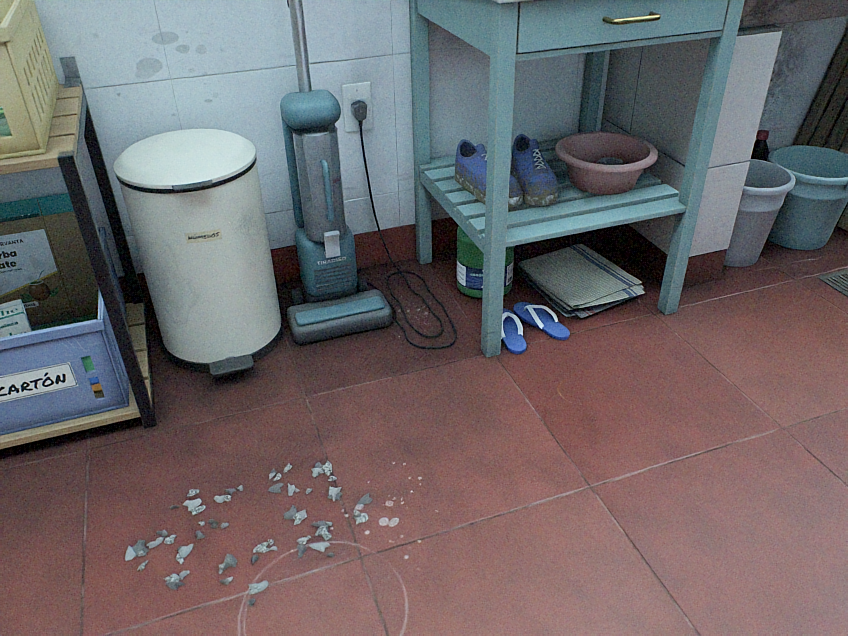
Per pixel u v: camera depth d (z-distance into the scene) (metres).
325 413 1.547
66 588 1.200
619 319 1.820
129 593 1.190
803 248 2.091
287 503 1.343
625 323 1.805
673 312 1.838
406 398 1.583
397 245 2.048
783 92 2.236
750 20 1.575
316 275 1.752
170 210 1.438
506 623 1.135
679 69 1.702
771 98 2.232
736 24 1.445
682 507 1.321
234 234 1.516
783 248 2.105
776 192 1.856
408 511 1.323
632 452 1.437
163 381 1.645
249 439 1.485
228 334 1.624
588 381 1.621
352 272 1.790
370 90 1.774
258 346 1.689
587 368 1.659
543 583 1.194
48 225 1.636
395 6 1.695
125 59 1.559
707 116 1.542
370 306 1.779
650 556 1.234
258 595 1.184
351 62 1.729
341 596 1.180
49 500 1.358
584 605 1.159
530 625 1.132
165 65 1.593
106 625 1.143
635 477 1.383
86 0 1.477
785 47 2.147
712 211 1.825
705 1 1.393
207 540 1.276
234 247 1.529
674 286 1.788
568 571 1.212
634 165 1.652
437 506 1.332
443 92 1.851
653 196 1.712
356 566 1.227
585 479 1.382
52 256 1.664
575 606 1.158
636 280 1.908
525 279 1.980
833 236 2.160
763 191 1.852
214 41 1.601
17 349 1.348
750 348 1.712
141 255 1.555
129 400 1.515
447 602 1.168
